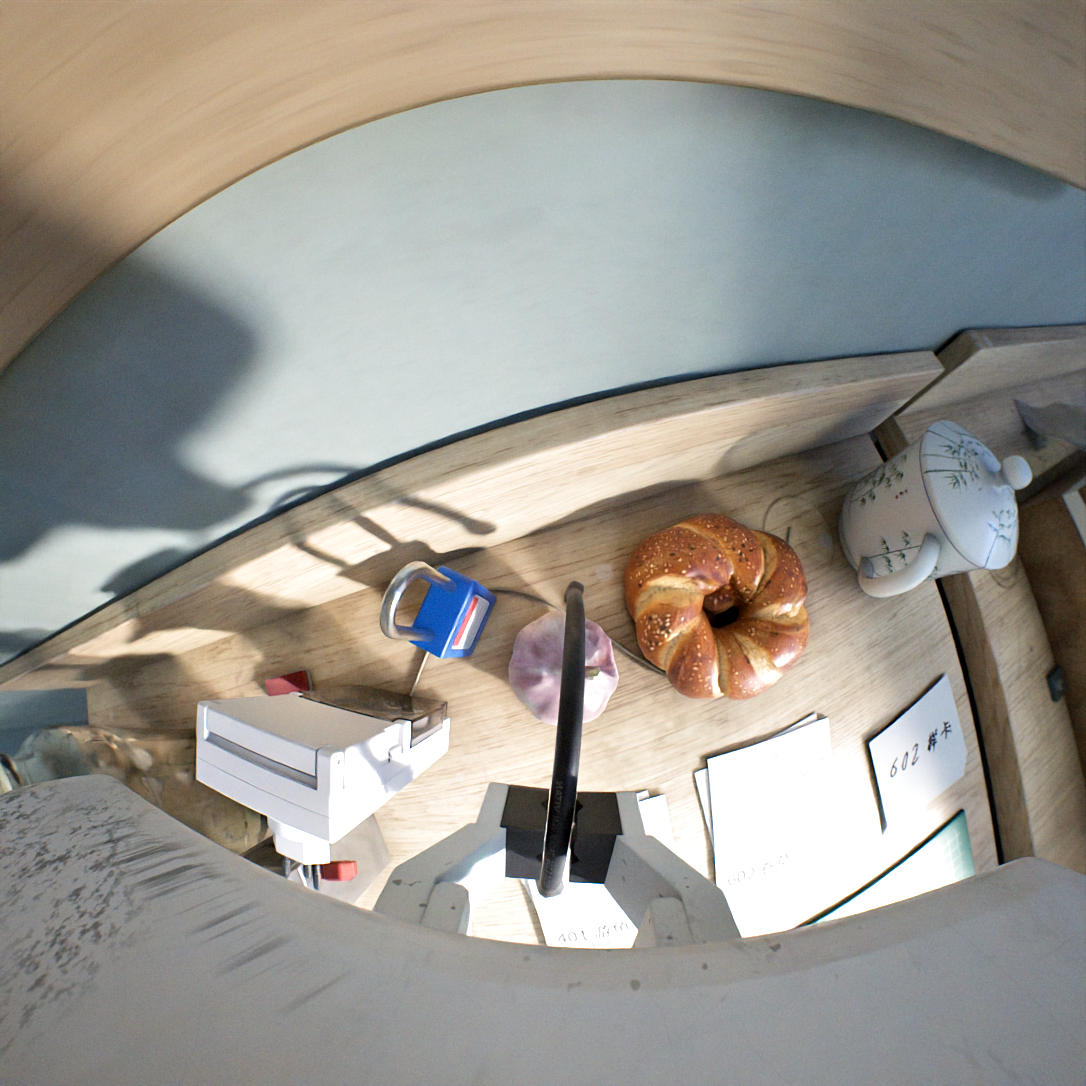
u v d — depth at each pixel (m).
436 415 0.126
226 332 0.061
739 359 0.139
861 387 0.143
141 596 0.133
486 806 0.068
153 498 0.095
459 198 0.055
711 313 0.108
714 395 0.138
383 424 0.120
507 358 0.110
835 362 0.141
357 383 0.097
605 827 0.063
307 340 0.075
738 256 0.083
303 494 0.139
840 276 0.092
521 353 0.110
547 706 0.162
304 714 0.114
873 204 0.061
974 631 0.172
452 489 0.139
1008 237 0.065
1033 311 0.116
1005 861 0.129
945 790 0.152
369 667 0.207
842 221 0.068
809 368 0.140
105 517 0.087
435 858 0.050
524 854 0.062
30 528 0.068
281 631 0.216
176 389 0.066
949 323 0.125
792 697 0.186
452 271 0.073
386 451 0.135
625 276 0.087
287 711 0.112
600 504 0.208
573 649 0.092
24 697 0.223
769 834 0.163
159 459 0.082
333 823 0.079
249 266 0.050
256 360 0.073
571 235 0.071
